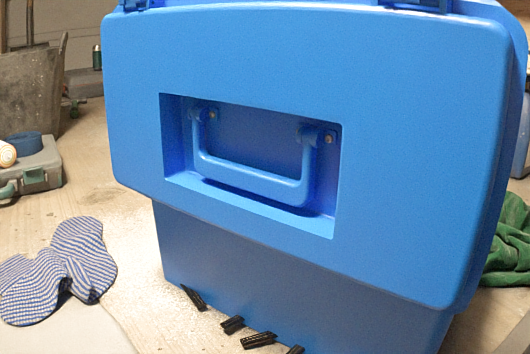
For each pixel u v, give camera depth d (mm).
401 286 246
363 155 236
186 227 444
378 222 243
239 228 322
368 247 253
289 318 390
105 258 543
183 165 377
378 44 207
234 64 273
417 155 214
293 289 373
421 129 208
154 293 488
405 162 220
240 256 403
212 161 334
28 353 359
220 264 428
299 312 378
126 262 549
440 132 201
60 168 775
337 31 219
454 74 186
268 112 300
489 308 449
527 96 834
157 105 338
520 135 861
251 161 326
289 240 294
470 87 183
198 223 428
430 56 191
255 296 411
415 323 299
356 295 328
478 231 205
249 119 314
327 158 282
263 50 255
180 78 310
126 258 559
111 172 883
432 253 225
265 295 400
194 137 337
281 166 309
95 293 469
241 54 267
